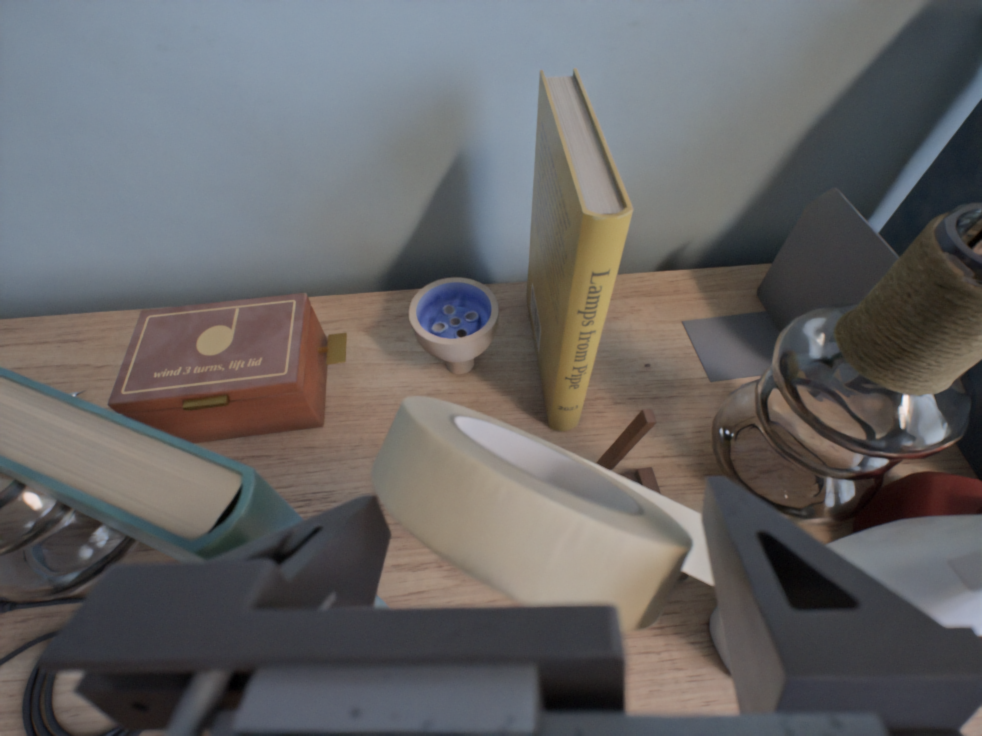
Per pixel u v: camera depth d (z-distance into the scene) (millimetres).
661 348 454
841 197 373
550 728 65
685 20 353
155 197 426
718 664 310
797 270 429
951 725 86
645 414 292
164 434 141
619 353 451
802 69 389
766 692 90
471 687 65
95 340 464
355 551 115
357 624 72
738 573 101
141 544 355
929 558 186
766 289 474
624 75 380
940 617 185
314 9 328
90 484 136
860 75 397
